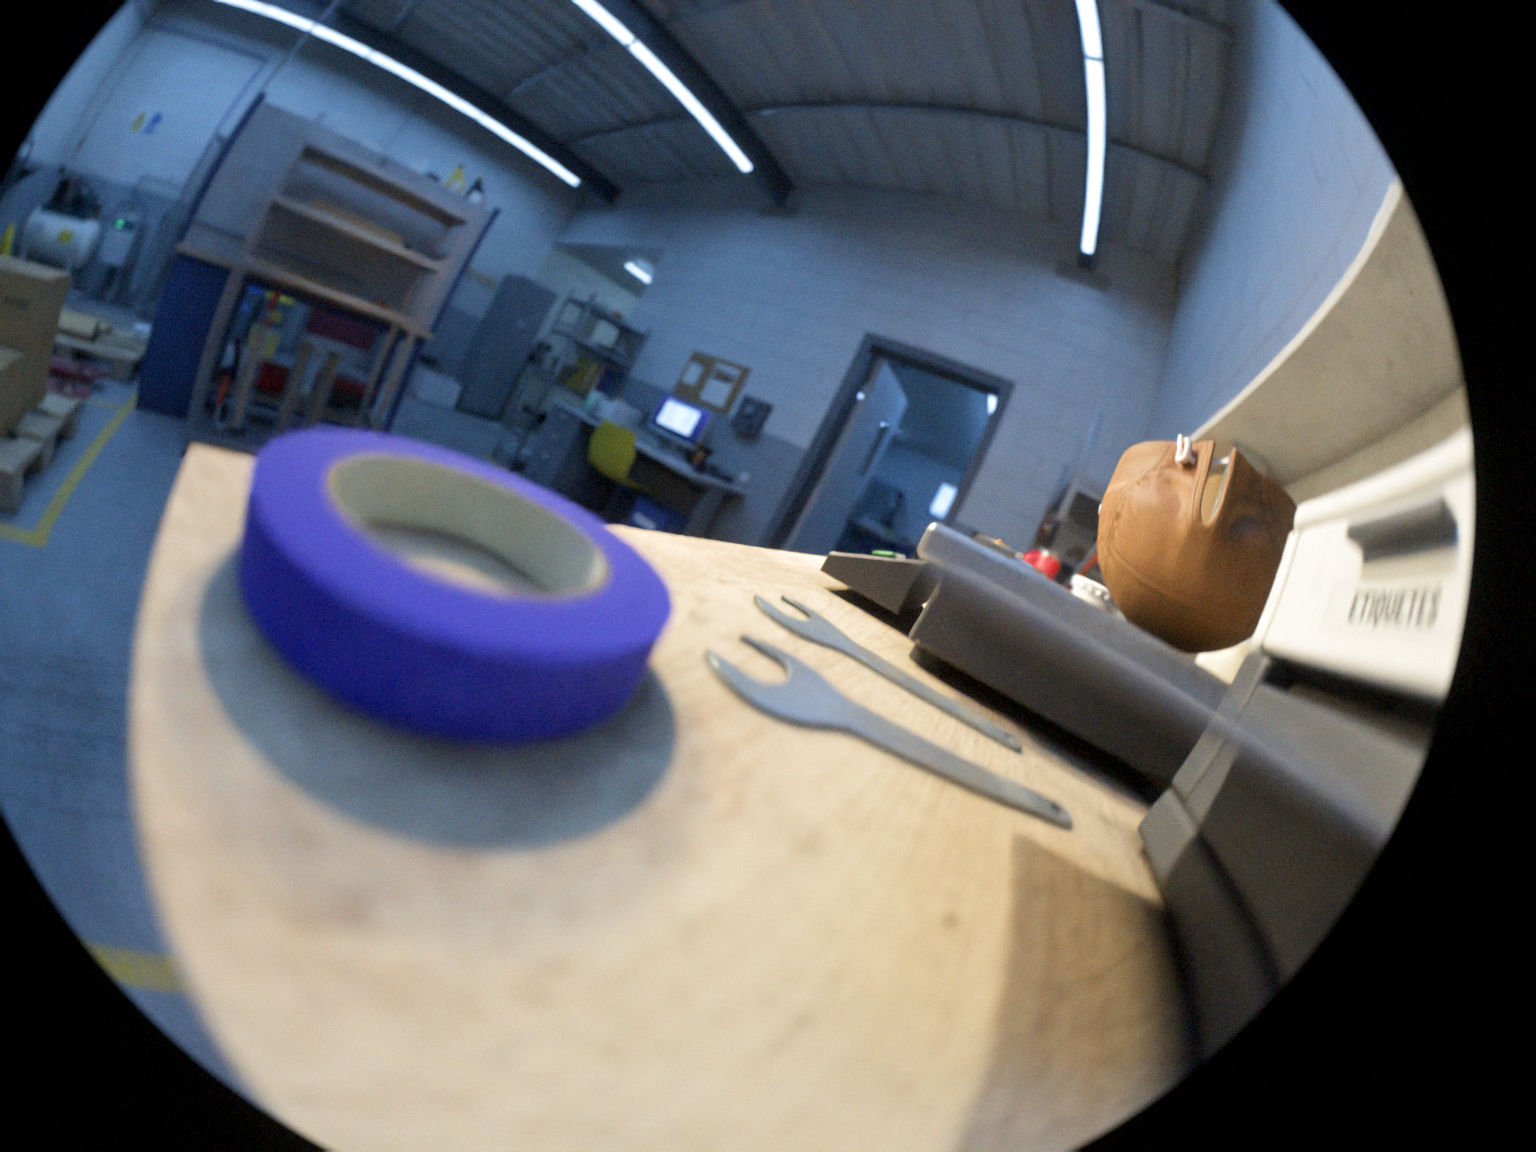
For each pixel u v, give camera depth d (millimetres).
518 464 4248
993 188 2475
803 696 152
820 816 94
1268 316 571
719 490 3144
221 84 1446
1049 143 1738
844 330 3202
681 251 4255
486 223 2250
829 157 3087
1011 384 2493
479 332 5440
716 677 147
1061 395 2313
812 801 99
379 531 127
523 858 54
